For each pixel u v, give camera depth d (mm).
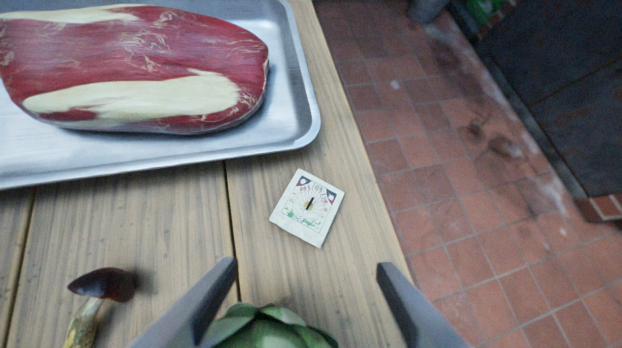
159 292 150
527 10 1190
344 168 206
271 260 168
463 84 1366
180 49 187
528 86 1248
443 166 1113
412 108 1230
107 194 169
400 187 1033
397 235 944
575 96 1073
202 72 185
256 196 184
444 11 1638
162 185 177
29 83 155
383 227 190
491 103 1338
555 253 1020
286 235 176
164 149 185
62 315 139
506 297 912
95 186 170
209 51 195
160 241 162
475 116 1277
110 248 156
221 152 164
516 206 1086
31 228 154
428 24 1548
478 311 875
